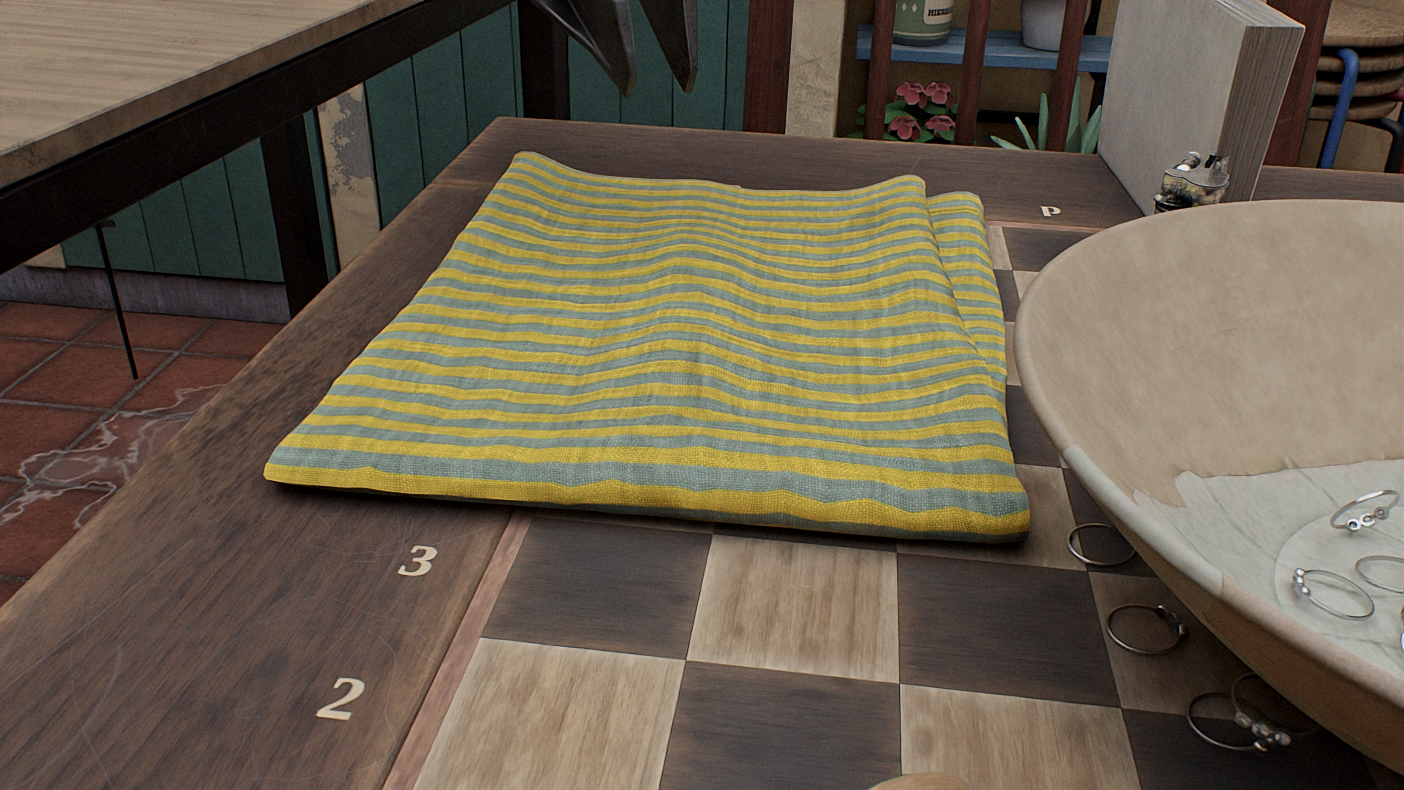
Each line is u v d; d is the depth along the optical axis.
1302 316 0.348
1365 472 0.333
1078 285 0.313
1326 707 0.205
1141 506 0.264
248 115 0.668
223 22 0.716
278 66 0.696
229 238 1.979
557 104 1.182
